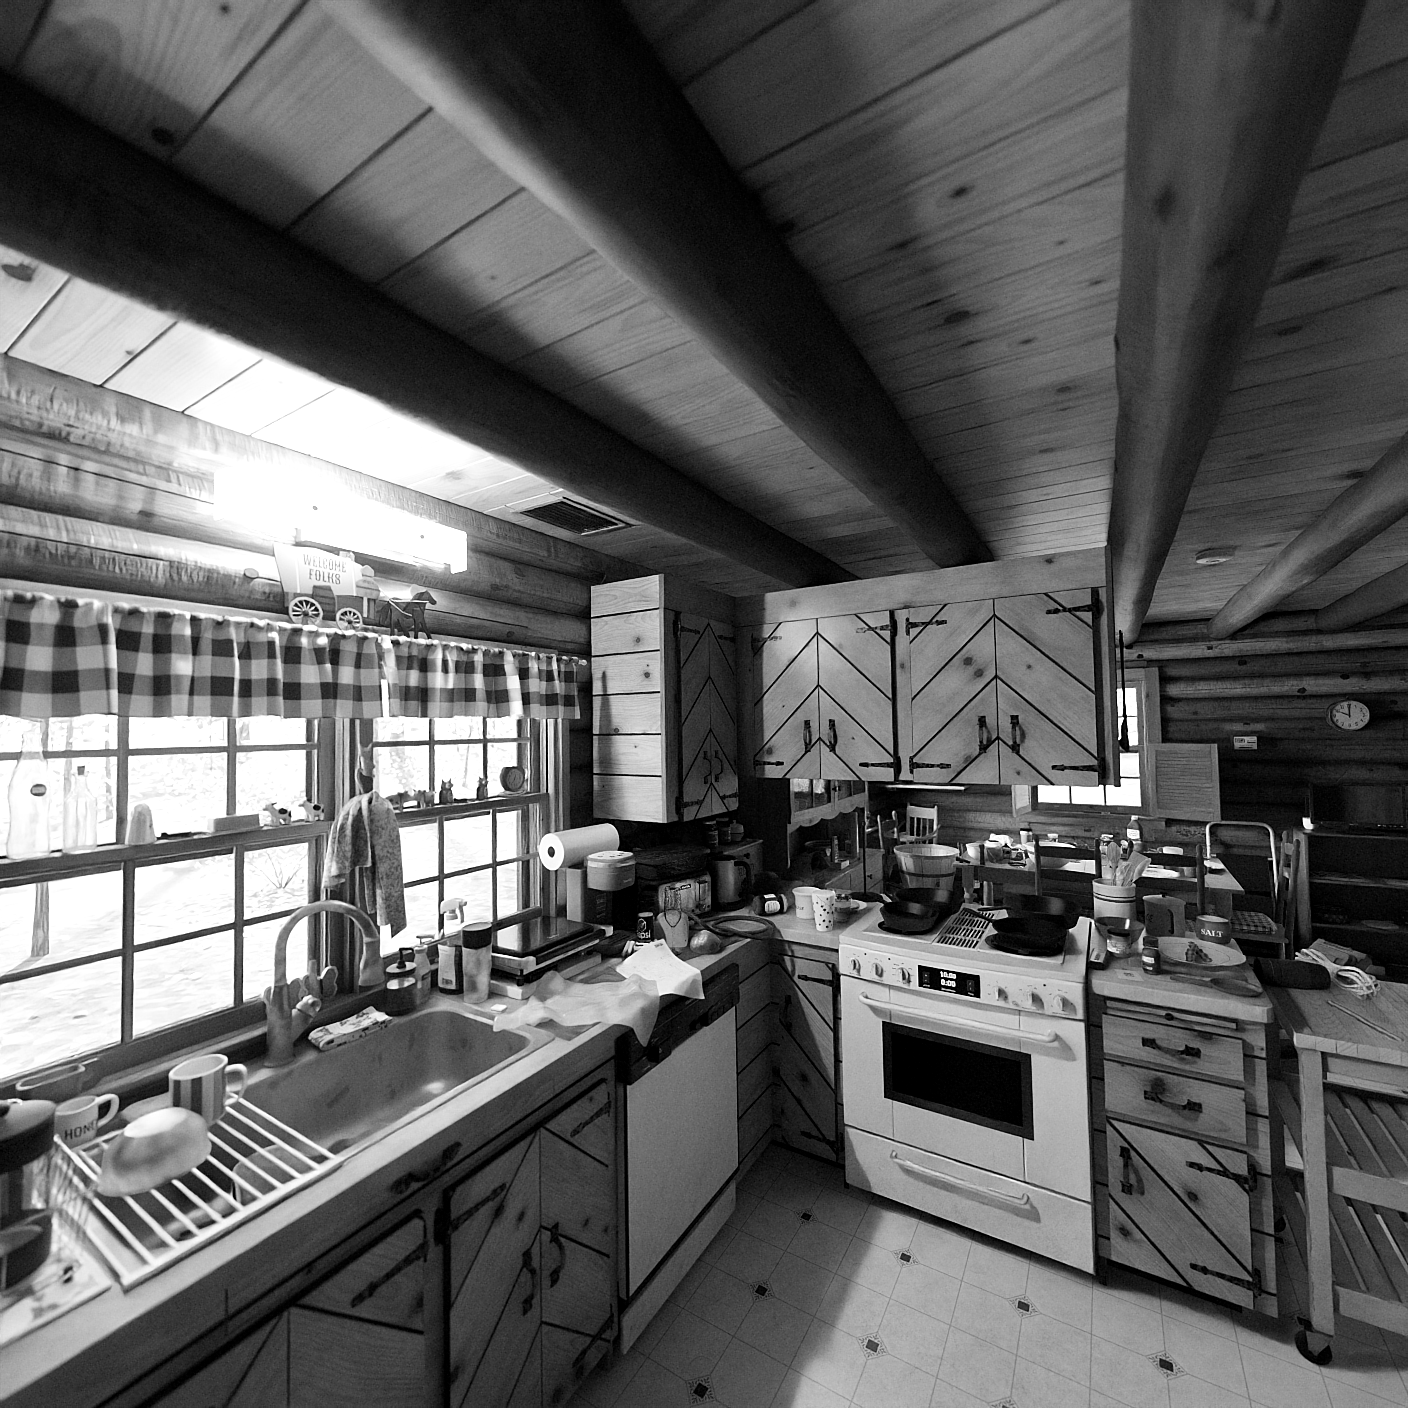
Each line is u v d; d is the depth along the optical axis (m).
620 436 1.610
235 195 0.878
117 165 0.762
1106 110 0.777
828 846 3.901
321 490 1.589
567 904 2.243
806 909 2.532
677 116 0.702
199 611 1.470
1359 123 0.798
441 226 0.937
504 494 2.005
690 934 2.373
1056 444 1.710
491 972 1.952
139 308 1.105
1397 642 4.182
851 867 3.742
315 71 0.715
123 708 1.298
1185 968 1.912
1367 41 0.701
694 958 2.125
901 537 2.537
